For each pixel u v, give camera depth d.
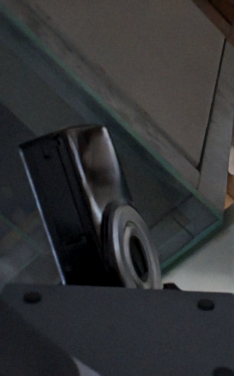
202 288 0.359
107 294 0.220
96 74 0.343
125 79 0.365
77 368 0.119
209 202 0.347
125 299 0.218
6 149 0.747
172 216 0.353
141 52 0.420
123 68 0.375
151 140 0.341
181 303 0.219
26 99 0.333
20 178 0.760
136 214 0.292
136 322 0.202
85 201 0.254
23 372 0.108
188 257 0.355
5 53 0.324
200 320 0.207
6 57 0.325
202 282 0.358
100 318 0.203
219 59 0.579
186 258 0.356
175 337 0.195
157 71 0.419
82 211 0.253
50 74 0.326
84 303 0.212
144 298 0.220
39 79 0.328
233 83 0.568
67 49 0.335
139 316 0.206
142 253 0.286
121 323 0.201
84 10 0.389
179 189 0.345
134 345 0.188
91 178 0.264
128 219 0.281
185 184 0.337
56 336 0.189
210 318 0.209
